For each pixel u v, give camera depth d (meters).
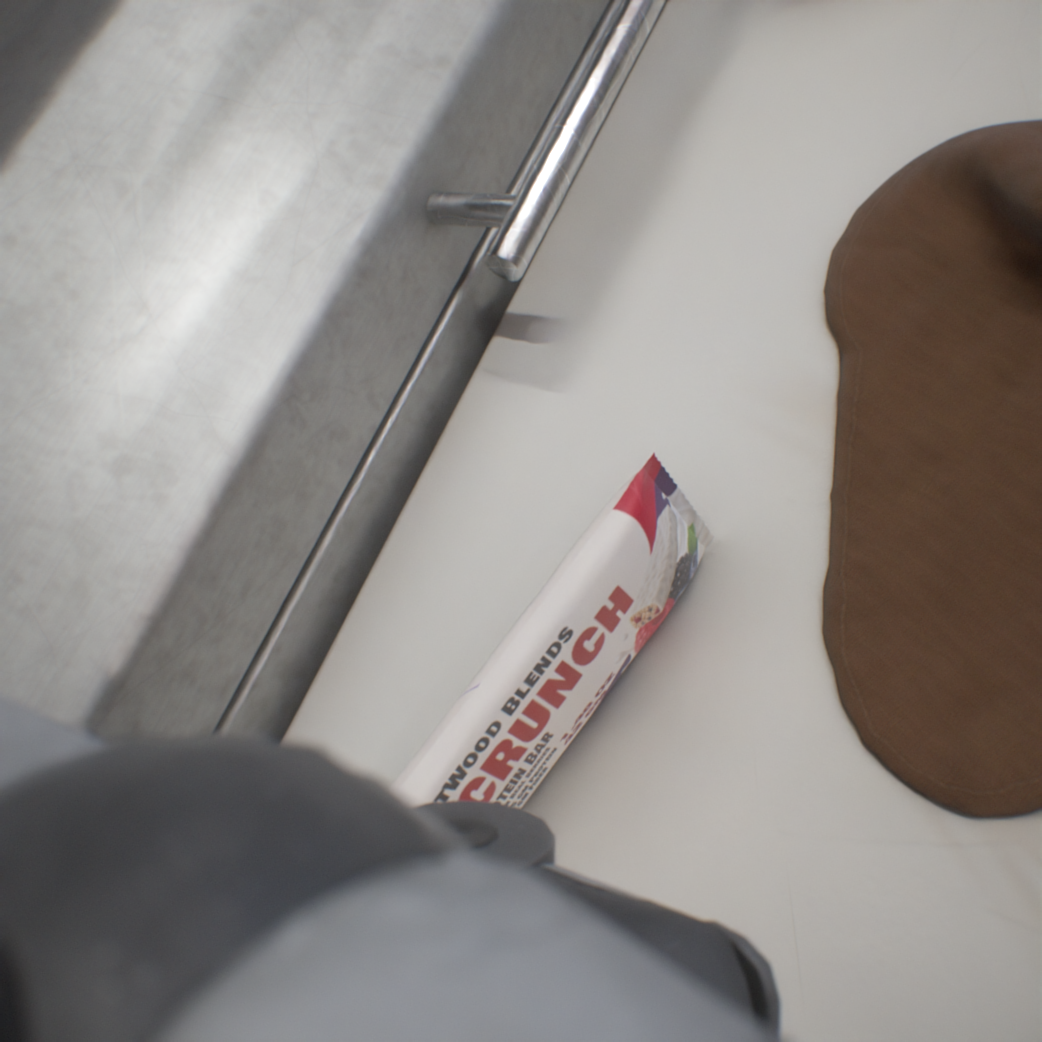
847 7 0.307
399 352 0.291
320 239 0.271
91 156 0.271
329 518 0.286
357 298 0.273
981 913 0.180
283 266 0.268
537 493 0.275
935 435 0.224
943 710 0.196
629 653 0.226
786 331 0.260
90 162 0.271
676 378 0.271
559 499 0.270
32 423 0.251
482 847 0.115
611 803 0.223
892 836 0.192
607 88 0.276
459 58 0.289
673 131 0.318
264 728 0.278
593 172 0.328
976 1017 0.173
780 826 0.203
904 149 0.270
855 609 0.214
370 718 0.266
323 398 0.271
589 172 0.328
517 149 0.315
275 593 0.273
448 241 0.298
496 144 0.306
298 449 0.268
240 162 0.274
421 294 0.294
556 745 0.222
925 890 0.186
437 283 0.298
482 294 0.313
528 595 0.260
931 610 0.206
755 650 0.223
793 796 0.205
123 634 0.240
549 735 0.216
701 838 0.210
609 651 0.218
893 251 0.252
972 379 0.226
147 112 0.276
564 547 0.262
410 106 0.284
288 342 0.262
